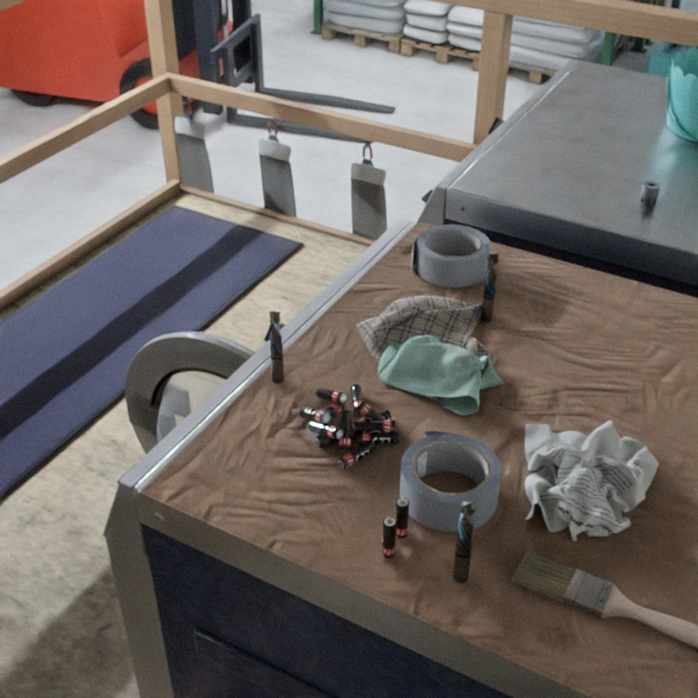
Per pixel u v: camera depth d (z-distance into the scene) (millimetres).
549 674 911
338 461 1128
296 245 3503
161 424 2070
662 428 1188
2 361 2962
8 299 3196
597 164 1767
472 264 1418
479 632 949
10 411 2775
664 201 1655
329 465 1136
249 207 3719
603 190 1687
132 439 2690
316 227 3597
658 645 937
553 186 1698
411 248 1528
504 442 1168
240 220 3669
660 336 1341
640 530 1055
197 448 1159
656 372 1277
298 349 1316
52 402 2807
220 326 3119
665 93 2032
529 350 1315
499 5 2834
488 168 1754
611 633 948
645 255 1569
